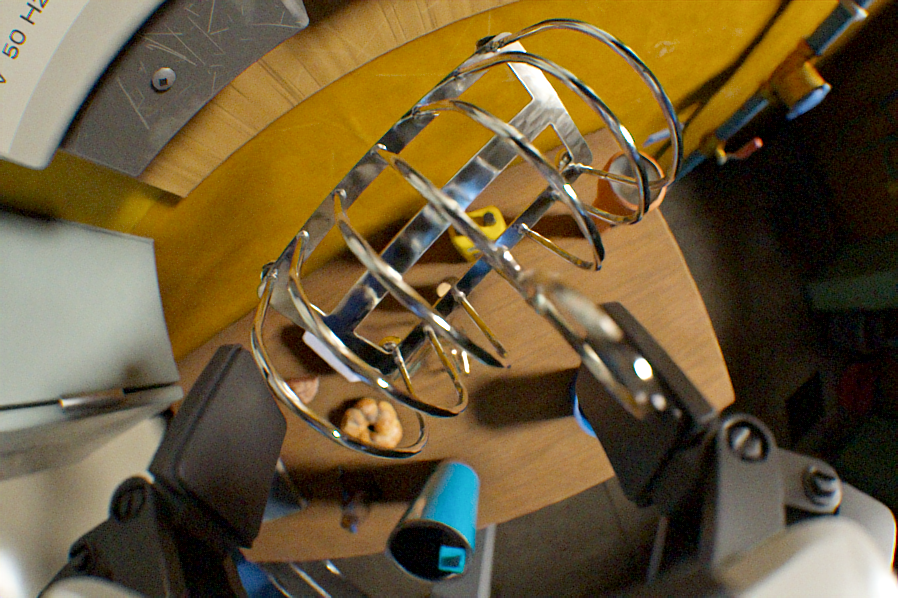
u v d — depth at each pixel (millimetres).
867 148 611
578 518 1122
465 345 77
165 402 172
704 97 450
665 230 418
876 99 448
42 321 87
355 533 438
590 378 77
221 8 63
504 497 420
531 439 423
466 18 175
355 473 452
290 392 75
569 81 68
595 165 439
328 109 206
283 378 479
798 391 1000
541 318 434
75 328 113
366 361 151
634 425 56
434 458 438
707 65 332
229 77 92
